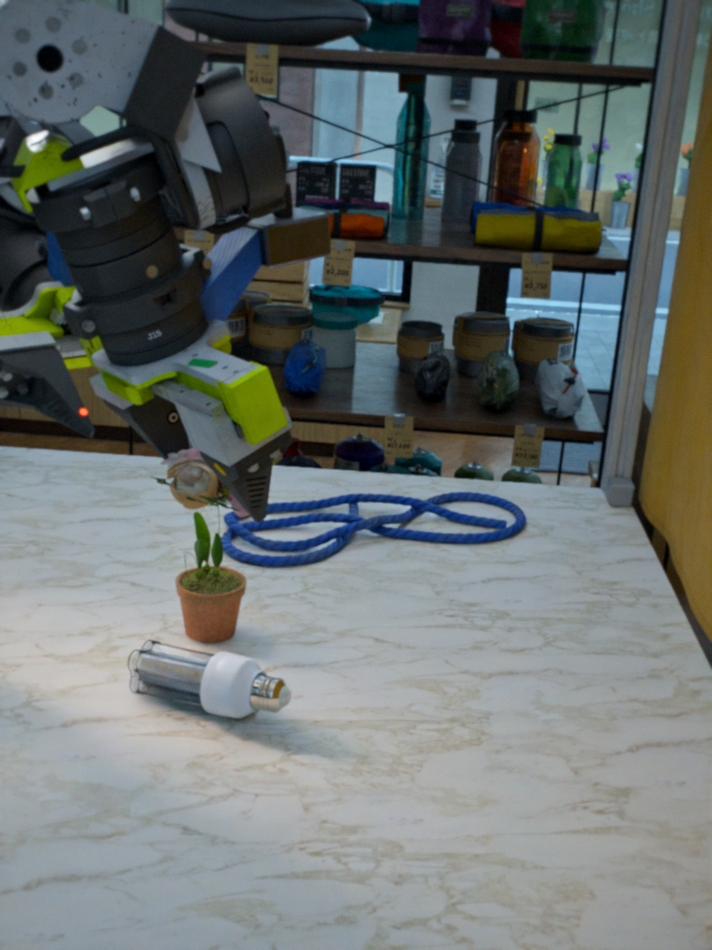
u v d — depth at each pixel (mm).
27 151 550
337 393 2160
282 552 1193
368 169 2213
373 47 2271
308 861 739
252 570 1148
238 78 568
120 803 785
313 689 939
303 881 721
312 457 4136
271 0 1887
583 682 974
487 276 4428
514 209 2092
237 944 668
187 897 702
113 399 664
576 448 4383
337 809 792
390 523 1249
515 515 1316
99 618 1035
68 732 862
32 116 517
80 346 745
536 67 1831
